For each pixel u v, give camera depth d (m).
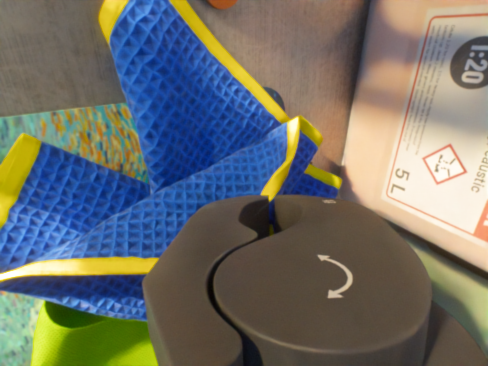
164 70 0.159
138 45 0.149
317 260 0.070
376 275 0.063
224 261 0.071
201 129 0.188
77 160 0.157
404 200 0.238
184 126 0.178
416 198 0.229
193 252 0.077
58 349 0.180
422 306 0.053
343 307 0.054
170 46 0.159
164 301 0.057
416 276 0.062
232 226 0.092
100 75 0.157
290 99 0.226
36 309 0.184
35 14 0.135
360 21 0.233
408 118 0.222
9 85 0.140
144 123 0.160
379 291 0.058
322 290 0.059
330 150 0.271
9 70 0.138
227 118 0.196
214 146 0.199
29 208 0.156
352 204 0.111
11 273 0.135
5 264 0.160
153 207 0.171
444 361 0.057
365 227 0.088
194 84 0.176
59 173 0.152
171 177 0.183
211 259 0.073
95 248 0.150
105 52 0.154
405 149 0.229
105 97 0.162
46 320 0.169
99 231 0.159
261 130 0.214
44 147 0.147
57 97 0.151
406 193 0.235
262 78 0.207
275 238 0.083
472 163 0.193
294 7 0.199
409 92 0.217
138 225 0.163
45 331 0.172
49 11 0.137
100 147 0.168
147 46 0.150
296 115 0.235
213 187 0.189
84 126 0.160
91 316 0.196
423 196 0.224
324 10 0.212
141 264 0.150
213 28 0.178
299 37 0.210
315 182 0.235
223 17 0.178
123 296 0.189
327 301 0.055
